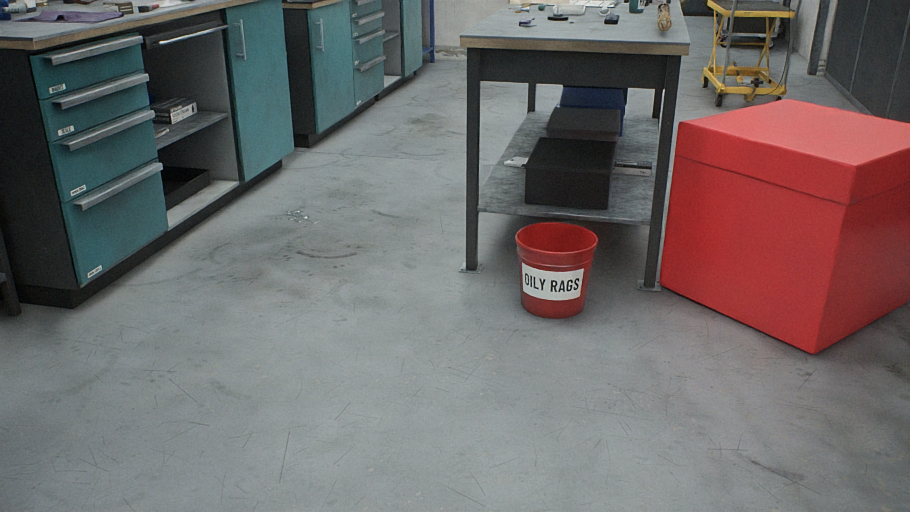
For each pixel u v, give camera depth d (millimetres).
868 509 1752
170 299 2701
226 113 3427
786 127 2465
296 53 4210
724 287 2557
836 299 2319
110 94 2610
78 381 2229
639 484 1828
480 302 2681
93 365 2308
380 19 5205
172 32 2914
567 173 2763
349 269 2928
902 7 4579
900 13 4605
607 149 2980
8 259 2530
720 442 1973
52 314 2600
